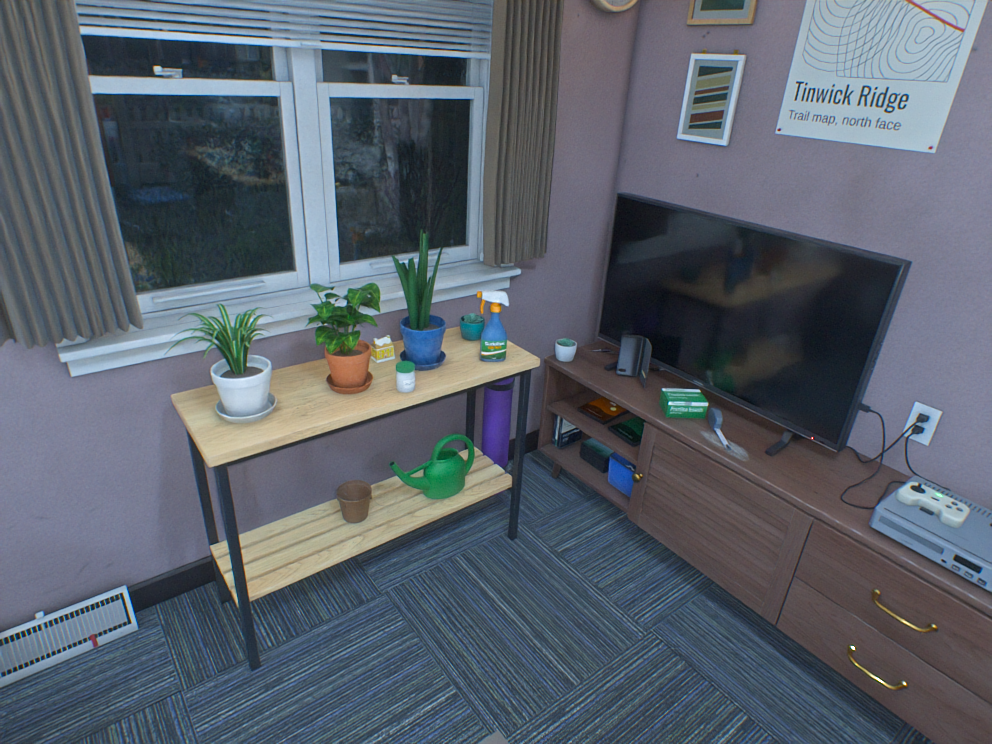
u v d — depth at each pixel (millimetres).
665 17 2132
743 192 2052
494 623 1923
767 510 1738
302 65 1672
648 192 2357
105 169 1356
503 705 1679
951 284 1645
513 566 2145
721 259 1920
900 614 1501
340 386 1680
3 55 1169
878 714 1712
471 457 2138
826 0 1725
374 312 1999
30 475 1574
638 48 2246
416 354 1811
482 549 2213
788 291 1772
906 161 1662
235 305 1793
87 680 1683
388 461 2300
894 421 1840
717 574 1932
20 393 1491
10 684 1661
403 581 2058
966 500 1589
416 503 2048
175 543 1895
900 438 1736
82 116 1287
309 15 1635
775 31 1854
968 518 1522
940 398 1728
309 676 1728
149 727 1576
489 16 1896
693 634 1924
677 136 2183
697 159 2159
